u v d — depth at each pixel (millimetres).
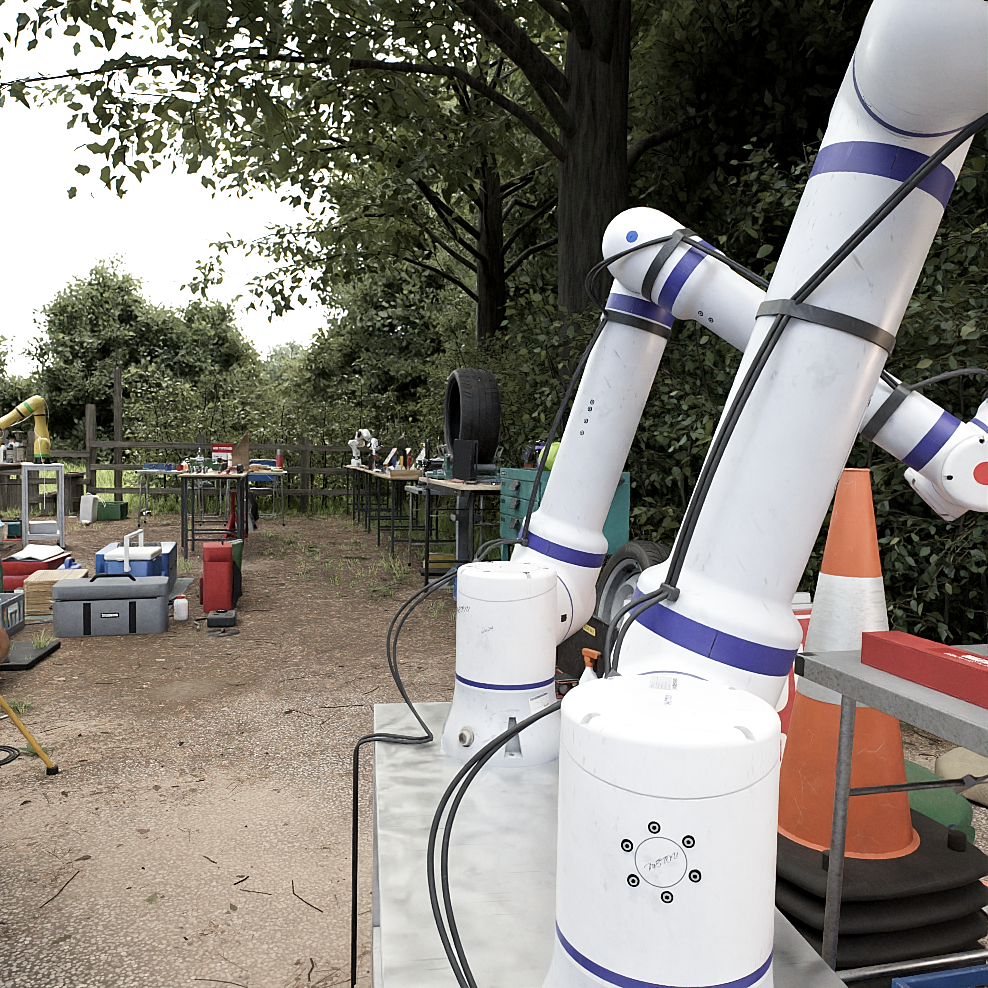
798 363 709
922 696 1076
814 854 1560
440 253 20996
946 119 633
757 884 560
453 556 7102
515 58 6203
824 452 715
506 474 4461
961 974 1283
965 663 1060
